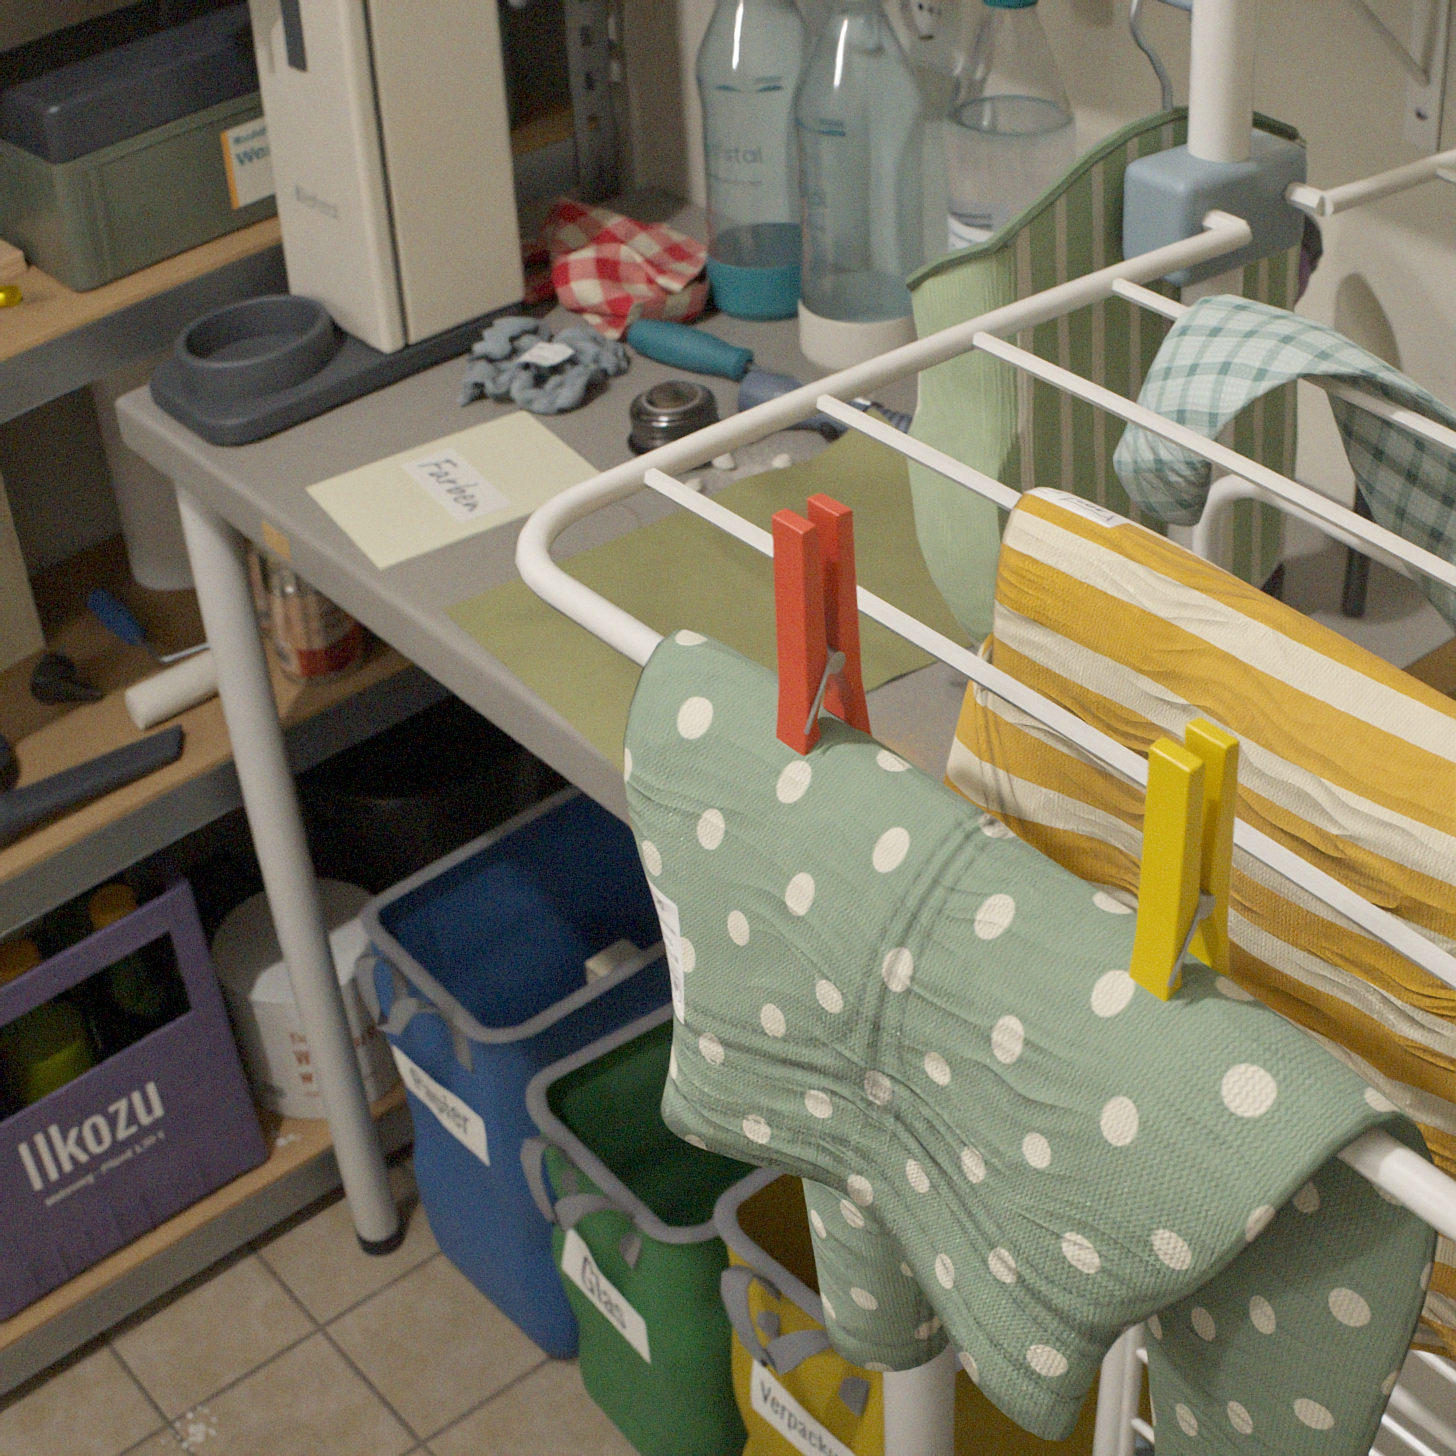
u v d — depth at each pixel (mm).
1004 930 437
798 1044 489
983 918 440
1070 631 548
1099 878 589
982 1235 462
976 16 1251
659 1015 1685
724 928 495
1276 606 511
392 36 1217
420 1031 1717
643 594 1184
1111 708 547
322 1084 1845
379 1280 1977
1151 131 711
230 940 1955
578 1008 1651
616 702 1106
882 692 1116
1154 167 693
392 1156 2082
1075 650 549
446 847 2011
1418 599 1175
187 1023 1811
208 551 1467
